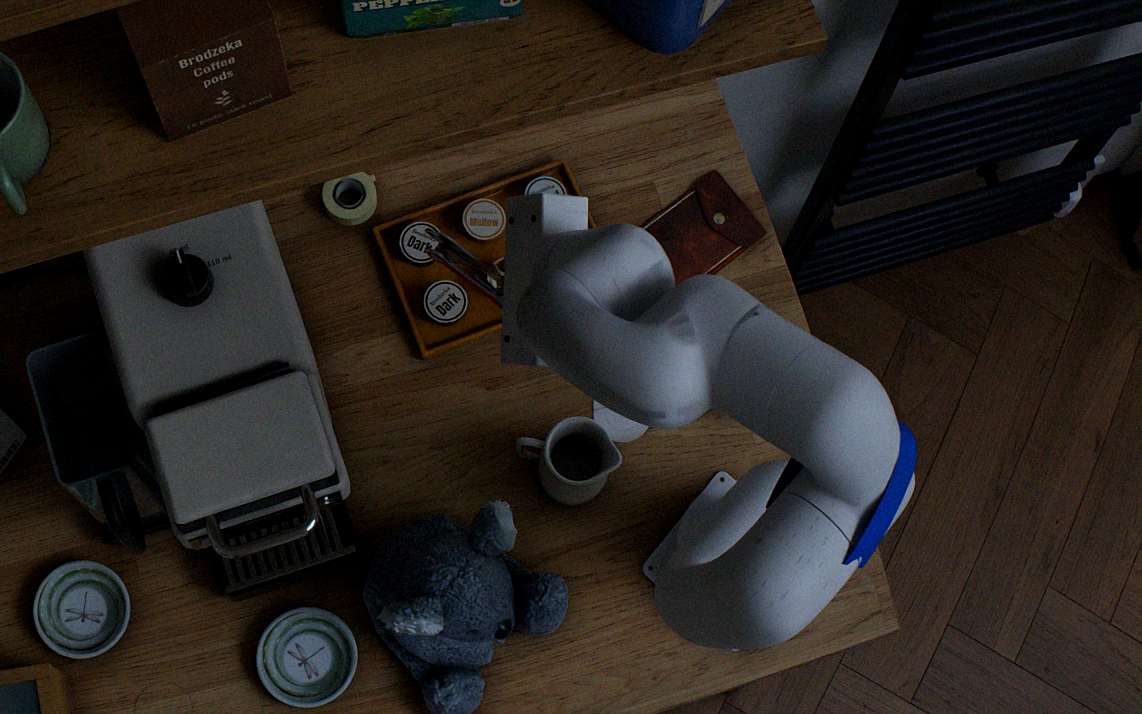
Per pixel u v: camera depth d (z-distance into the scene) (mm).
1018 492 2300
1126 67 1666
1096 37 1822
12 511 1657
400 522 1580
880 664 2280
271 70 1183
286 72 1194
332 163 1211
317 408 1368
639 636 1504
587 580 1529
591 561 1533
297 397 1325
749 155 1980
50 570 1633
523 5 1217
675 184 1617
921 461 2349
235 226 1394
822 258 2133
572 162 1645
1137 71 1699
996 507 2302
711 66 1175
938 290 2414
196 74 1154
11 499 1661
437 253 1357
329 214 1672
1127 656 2185
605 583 1525
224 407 1334
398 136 1207
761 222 1589
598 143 1645
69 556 1633
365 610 1563
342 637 1546
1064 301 2361
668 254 1594
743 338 1053
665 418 1084
